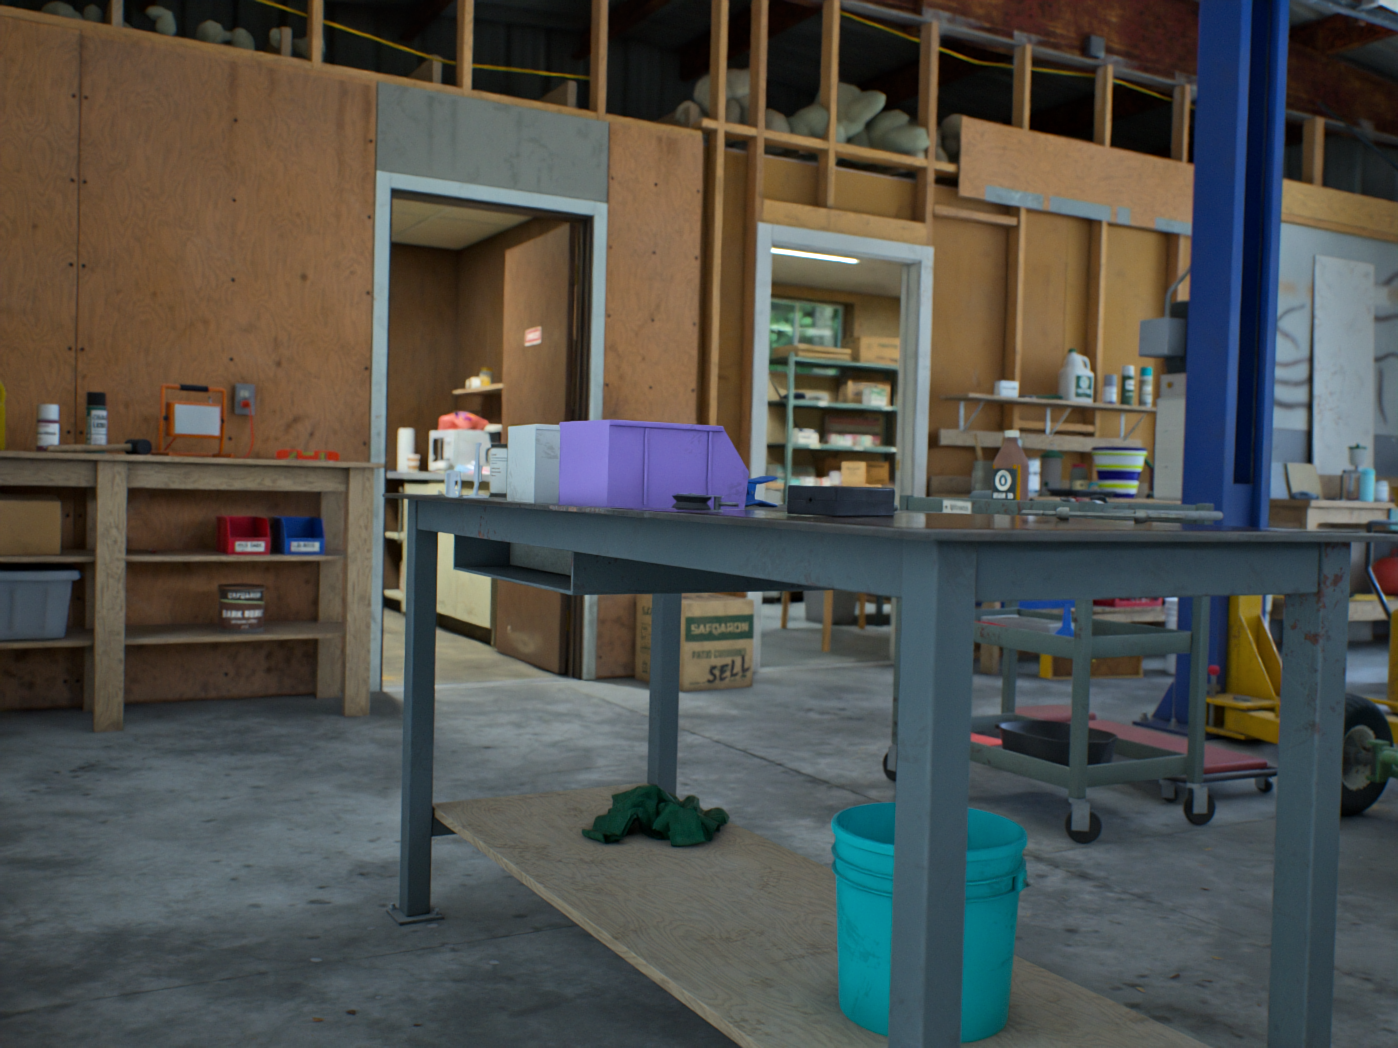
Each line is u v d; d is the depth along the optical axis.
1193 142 10.617
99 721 4.328
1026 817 3.534
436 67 5.437
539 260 6.110
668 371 5.889
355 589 4.727
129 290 4.789
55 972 2.266
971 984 1.557
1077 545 1.275
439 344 8.785
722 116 5.992
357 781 3.739
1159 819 3.552
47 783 3.615
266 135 5.004
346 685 4.724
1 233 4.582
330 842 3.112
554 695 5.326
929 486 6.648
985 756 3.570
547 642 5.960
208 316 4.926
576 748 4.283
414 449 8.728
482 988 2.247
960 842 1.210
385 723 4.625
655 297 5.843
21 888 2.712
